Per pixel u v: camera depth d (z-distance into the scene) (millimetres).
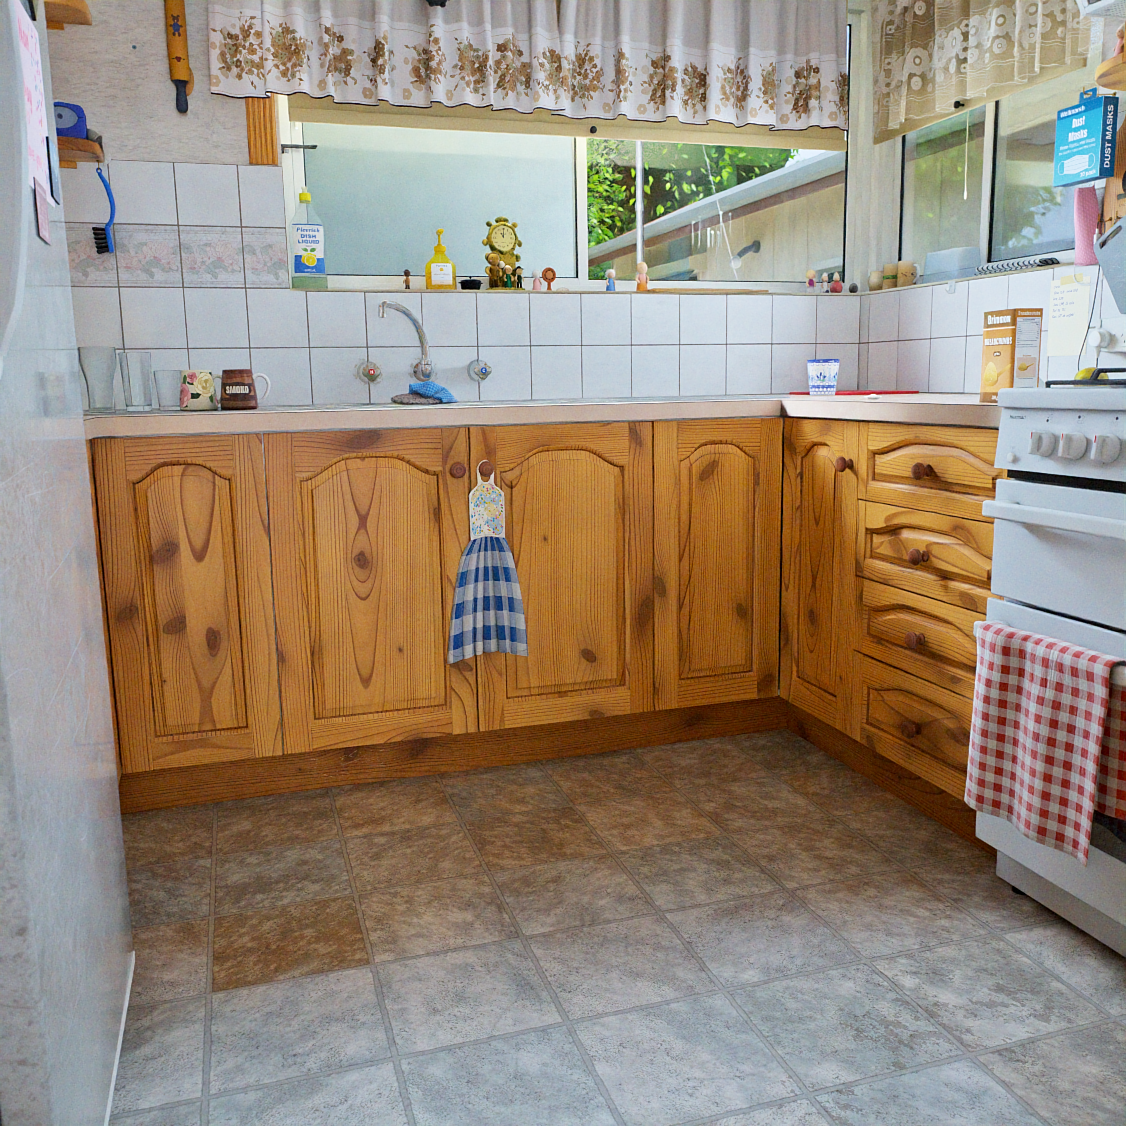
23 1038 946
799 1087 1406
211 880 2024
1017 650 1688
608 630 2567
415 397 2826
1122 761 1552
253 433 2257
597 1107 1374
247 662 2319
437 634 2447
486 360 2980
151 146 2644
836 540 2439
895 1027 1531
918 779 2283
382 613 2391
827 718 2517
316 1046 1511
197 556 2250
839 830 2196
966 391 2864
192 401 2527
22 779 939
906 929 1800
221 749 2329
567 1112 1366
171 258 2693
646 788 2440
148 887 2000
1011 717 1717
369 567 2365
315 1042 1520
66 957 1083
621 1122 1346
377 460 2344
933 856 2071
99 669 1466
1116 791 1563
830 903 1894
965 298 2843
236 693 2328
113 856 1473
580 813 2306
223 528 2263
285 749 2372
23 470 1040
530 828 2233
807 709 2605
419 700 2457
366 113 2756
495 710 2510
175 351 2730
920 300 3027
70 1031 1076
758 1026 1539
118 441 2167
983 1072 1429
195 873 2054
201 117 2668
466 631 2429
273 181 2738
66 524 1274
